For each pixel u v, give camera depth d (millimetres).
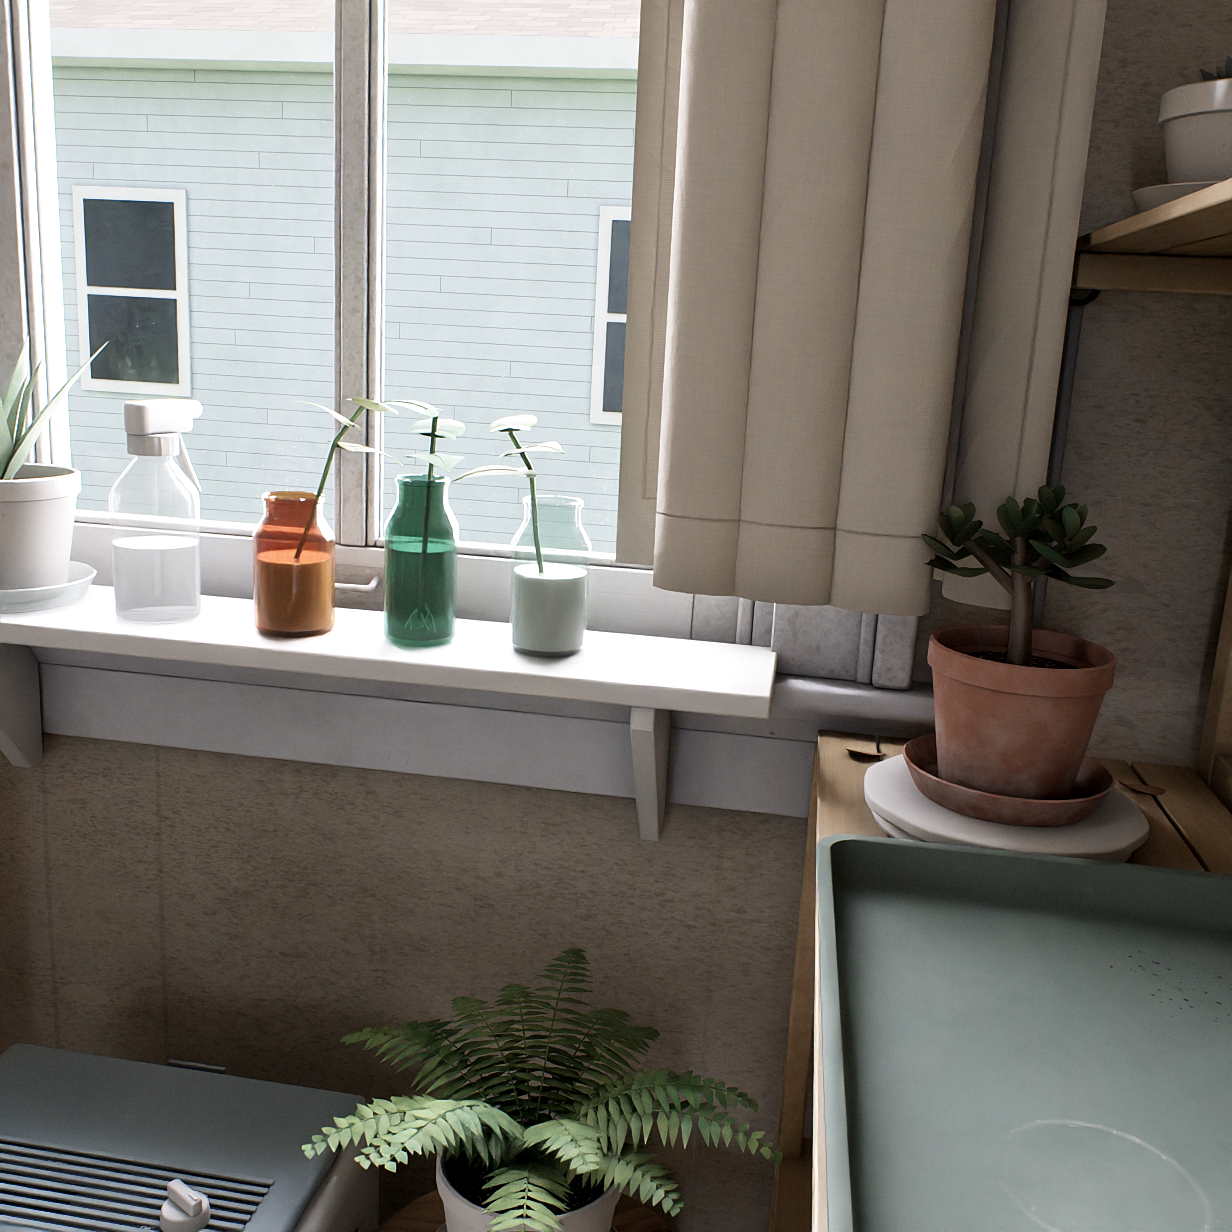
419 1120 737
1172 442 907
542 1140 834
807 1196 966
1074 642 783
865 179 743
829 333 758
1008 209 776
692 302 777
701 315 776
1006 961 606
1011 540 750
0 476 983
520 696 1001
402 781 1072
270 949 1132
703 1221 1118
